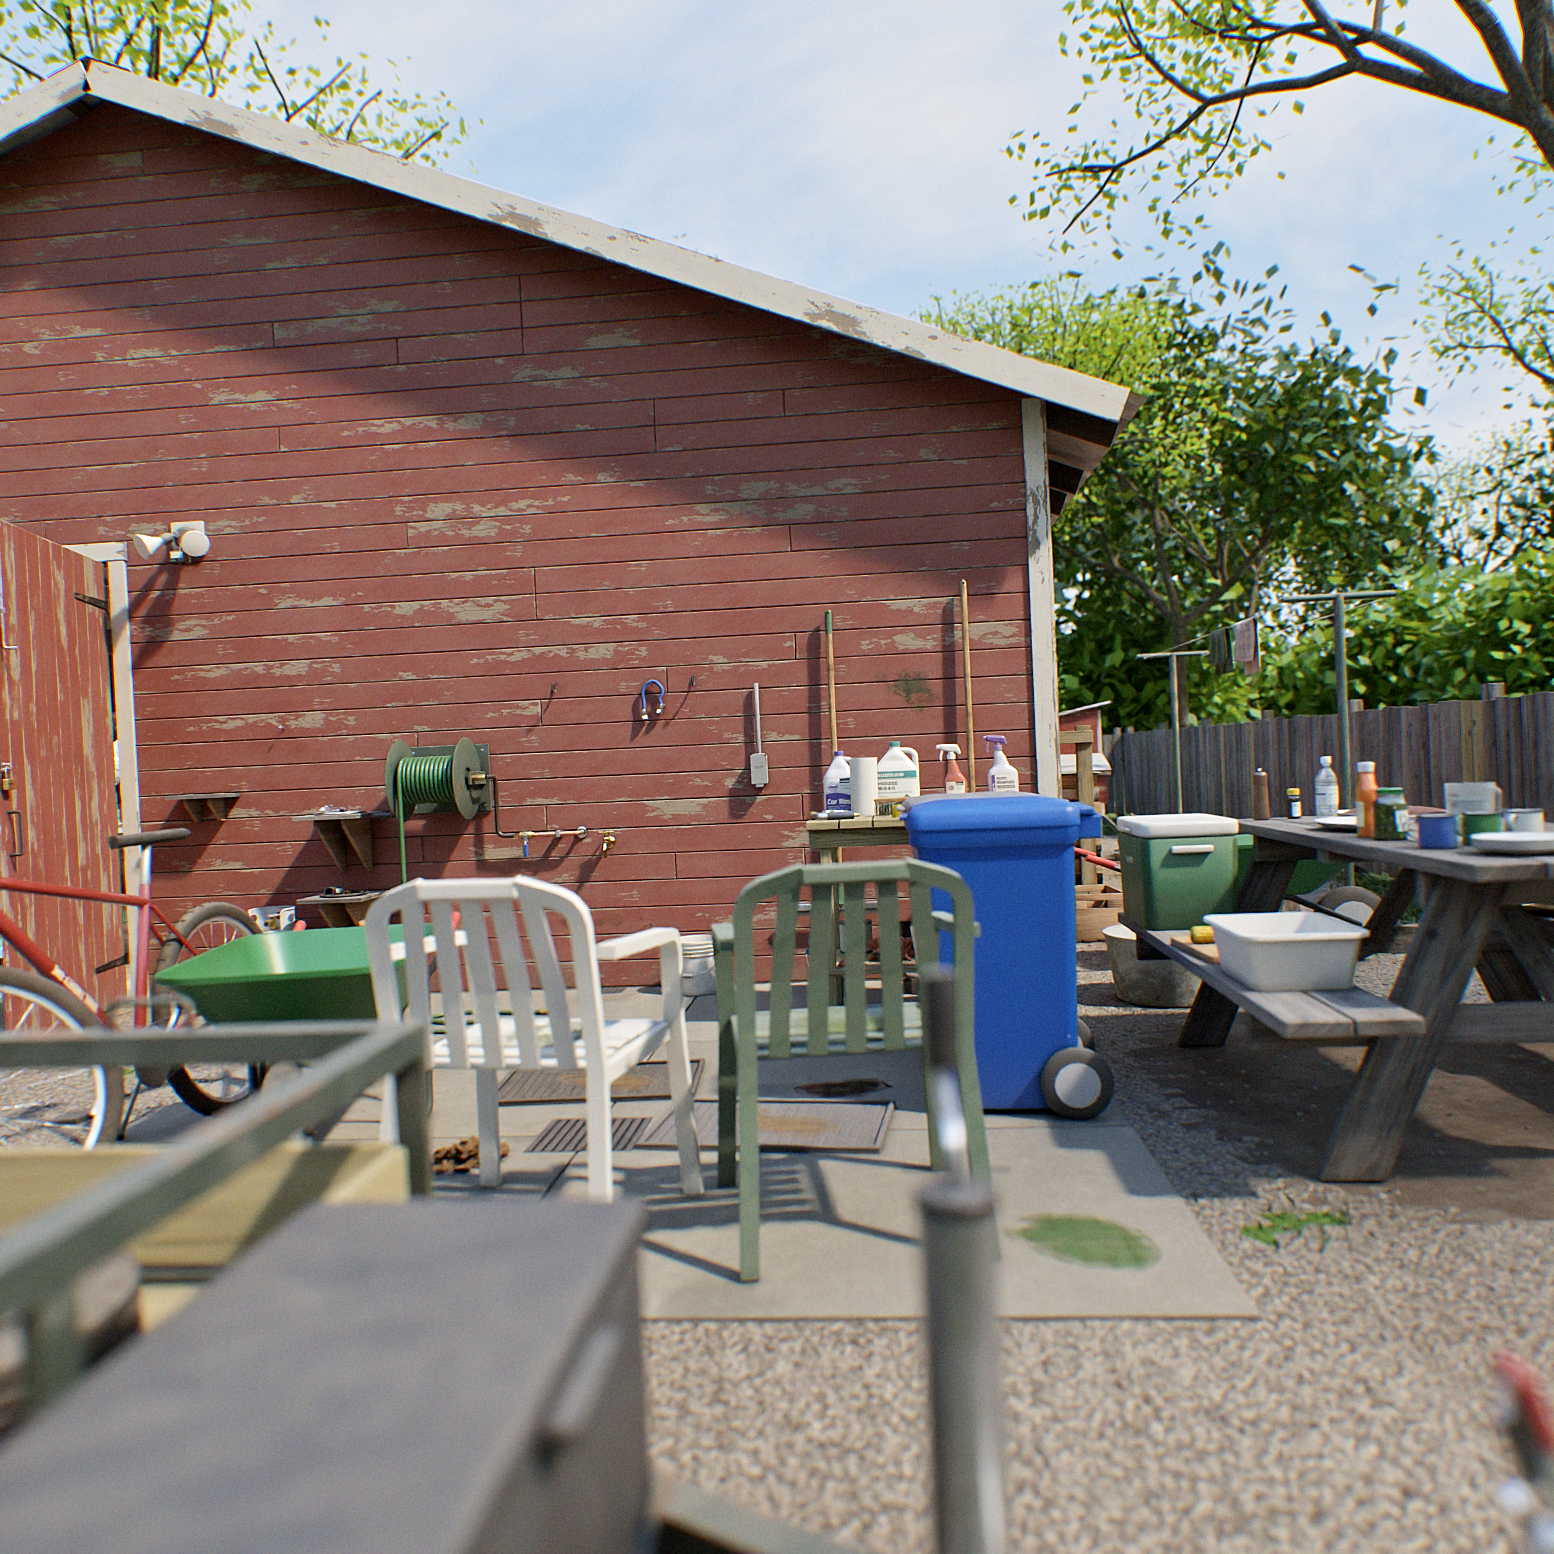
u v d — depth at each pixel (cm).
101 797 567.8
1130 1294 225.2
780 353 556.2
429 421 571.7
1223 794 1235.8
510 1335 79.5
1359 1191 273.3
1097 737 997.3
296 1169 142.5
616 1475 90.7
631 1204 102.5
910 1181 290.3
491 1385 73.1
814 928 241.1
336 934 371.9
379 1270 91.0
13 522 591.7
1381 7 1296.5
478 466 570.1
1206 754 1293.7
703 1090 379.9
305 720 580.4
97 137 583.3
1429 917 275.3
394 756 547.6
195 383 581.6
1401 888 367.0
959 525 550.6
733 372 558.3
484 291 568.0
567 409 565.7
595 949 243.6
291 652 580.3
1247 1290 226.1
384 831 578.1
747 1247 238.6
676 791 565.0
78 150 584.3
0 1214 146.0
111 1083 290.7
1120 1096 355.6
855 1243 254.7
